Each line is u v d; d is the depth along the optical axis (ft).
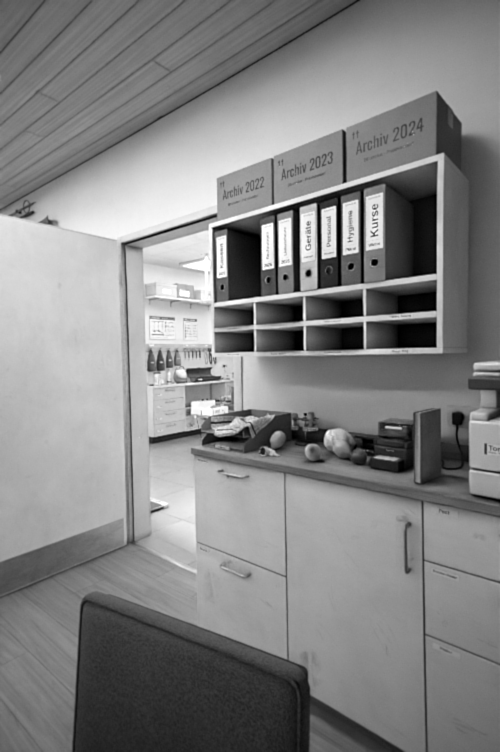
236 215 6.213
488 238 5.049
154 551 9.503
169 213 8.654
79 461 8.940
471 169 5.136
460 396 5.313
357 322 5.056
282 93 6.796
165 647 2.144
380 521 4.483
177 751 2.093
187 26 6.297
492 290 5.044
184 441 21.536
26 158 10.313
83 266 8.957
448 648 4.111
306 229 5.381
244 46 6.710
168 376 22.818
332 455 5.631
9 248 7.883
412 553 4.284
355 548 4.682
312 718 5.159
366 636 4.648
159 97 7.962
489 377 3.813
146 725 2.175
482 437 3.875
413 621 4.312
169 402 21.536
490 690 3.901
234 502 5.813
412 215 5.423
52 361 8.489
